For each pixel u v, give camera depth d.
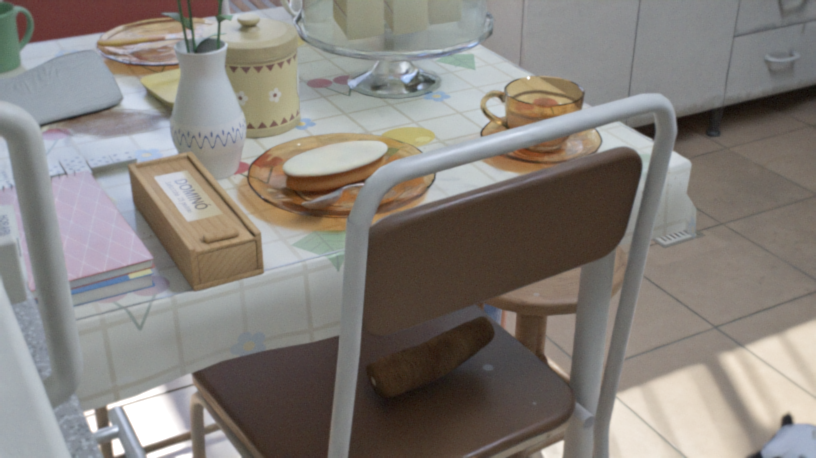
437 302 0.965
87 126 1.194
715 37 2.796
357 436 1.184
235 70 1.131
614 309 2.251
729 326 2.198
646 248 1.077
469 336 1.271
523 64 2.524
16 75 1.334
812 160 2.909
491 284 0.995
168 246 0.939
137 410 1.947
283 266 0.930
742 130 3.086
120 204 1.031
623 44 2.649
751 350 2.124
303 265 0.936
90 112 1.231
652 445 1.871
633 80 2.719
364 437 1.183
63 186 1.016
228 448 1.856
